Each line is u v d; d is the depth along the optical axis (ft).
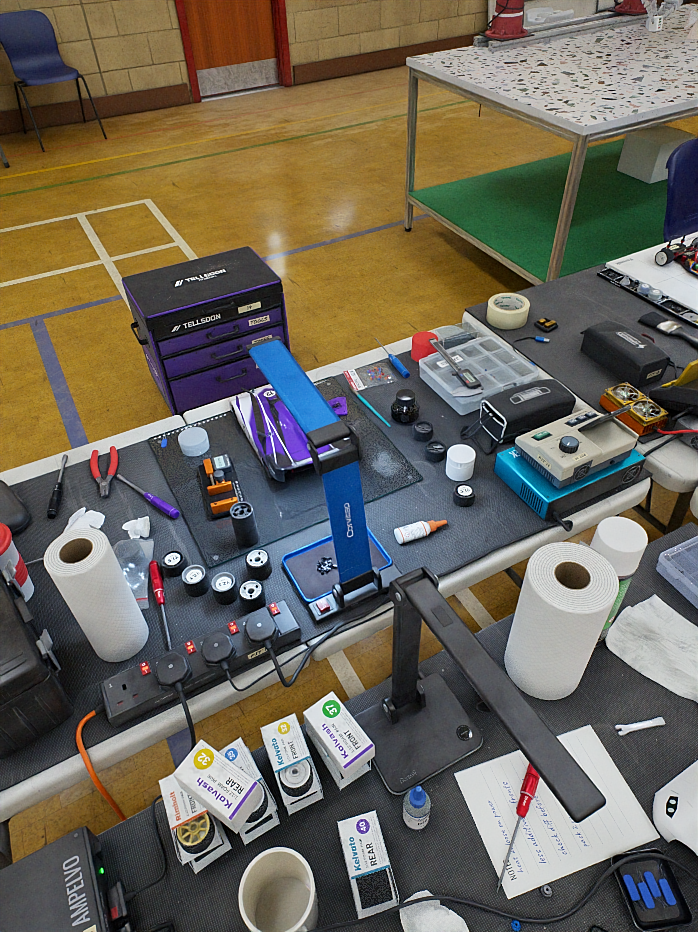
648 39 10.717
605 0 23.370
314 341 9.869
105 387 9.193
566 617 2.610
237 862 2.650
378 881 2.467
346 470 3.025
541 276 9.512
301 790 2.645
